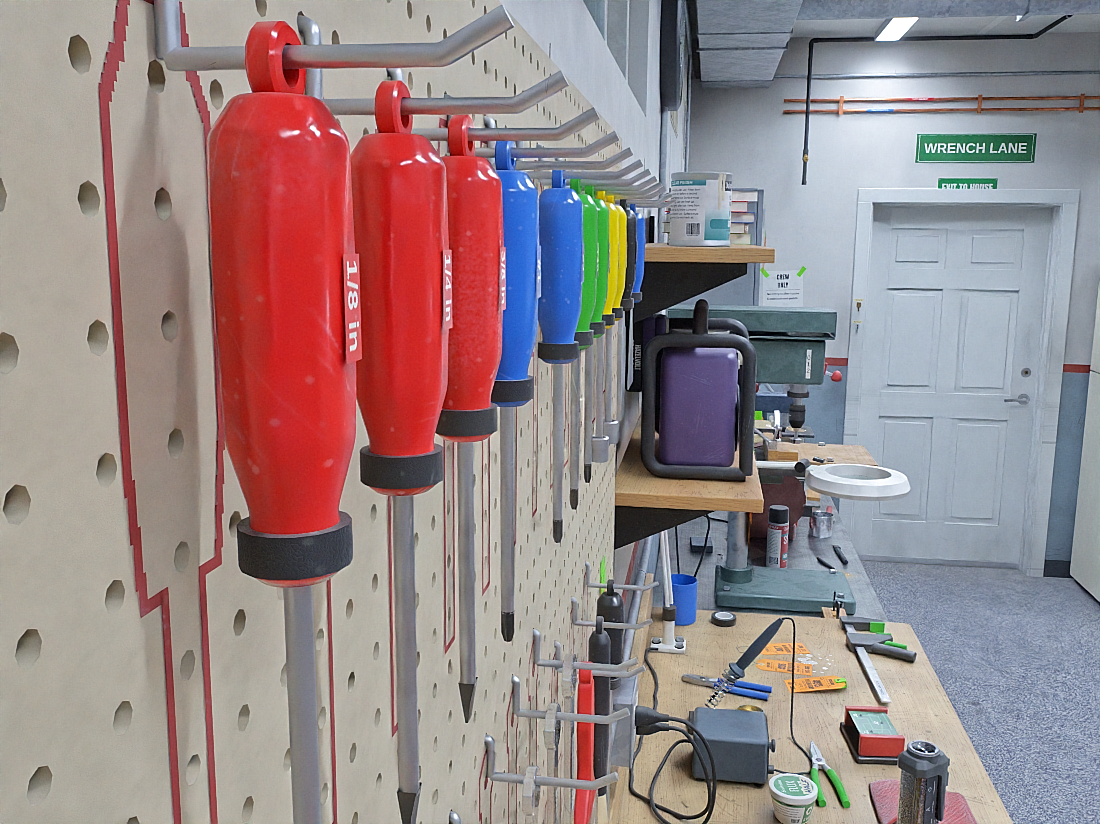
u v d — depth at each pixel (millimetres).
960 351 5560
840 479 2001
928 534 5740
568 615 888
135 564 202
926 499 5720
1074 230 5252
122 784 201
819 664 2246
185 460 220
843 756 1847
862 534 5797
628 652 1736
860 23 4958
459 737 489
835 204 5425
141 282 201
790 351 2778
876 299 5573
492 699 566
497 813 593
